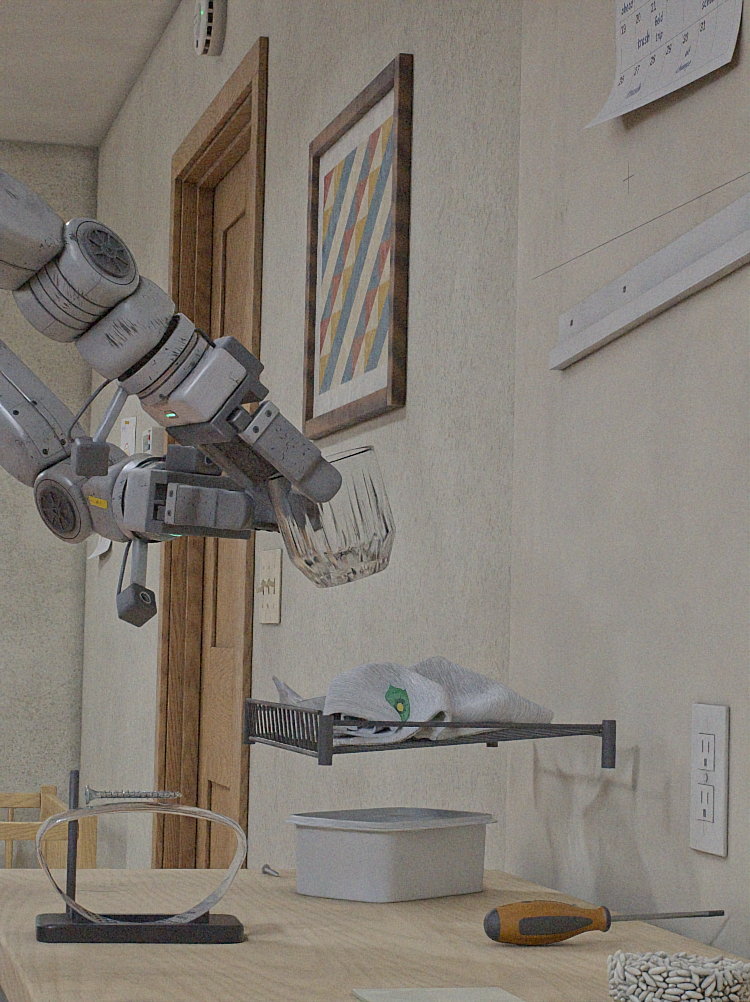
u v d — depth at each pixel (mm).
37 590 6265
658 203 1974
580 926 1716
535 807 2253
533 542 2291
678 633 1891
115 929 1672
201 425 1665
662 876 1907
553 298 2255
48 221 1617
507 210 2422
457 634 2555
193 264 4751
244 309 4354
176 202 4755
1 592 6243
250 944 1684
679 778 1877
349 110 3115
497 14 2486
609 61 2114
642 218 2012
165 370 1657
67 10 4966
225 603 4506
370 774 2937
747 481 1760
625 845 1997
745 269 1779
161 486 1814
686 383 1894
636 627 1990
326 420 3189
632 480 2013
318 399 3305
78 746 6270
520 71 2393
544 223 2293
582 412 2155
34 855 6229
